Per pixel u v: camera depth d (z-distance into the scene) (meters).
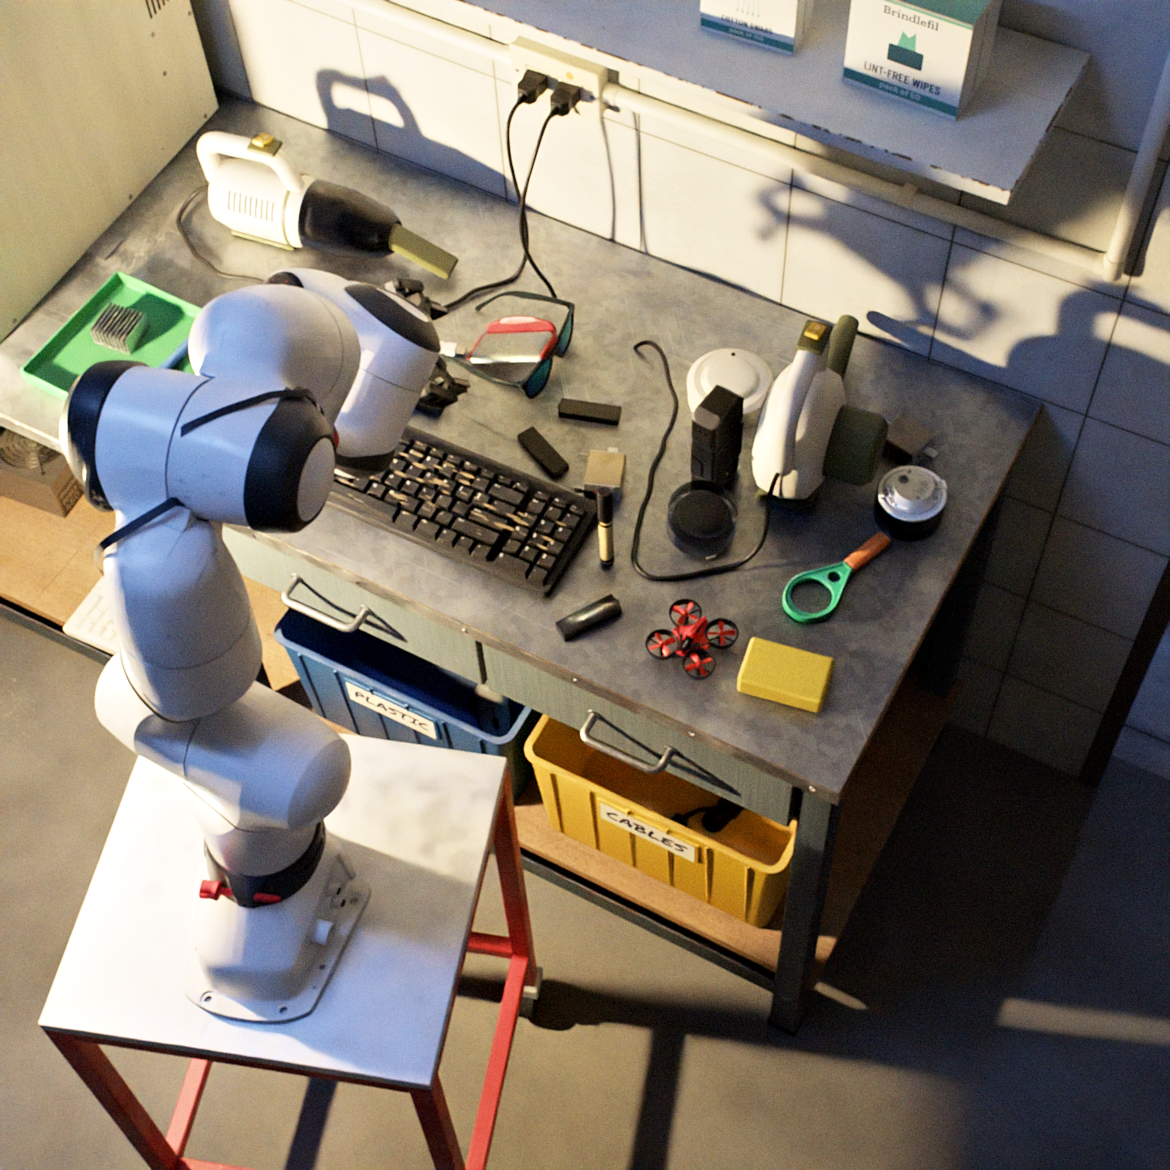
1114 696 2.603
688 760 2.086
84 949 1.935
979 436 2.184
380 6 2.238
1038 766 2.835
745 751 1.958
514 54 2.167
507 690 2.182
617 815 2.419
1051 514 2.367
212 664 1.511
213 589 1.460
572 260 2.357
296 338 1.498
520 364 2.264
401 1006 1.891
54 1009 1.901
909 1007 2.628
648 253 2.361
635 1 1.868
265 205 2.313
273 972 1.852
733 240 2.262
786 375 2.043
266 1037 1.877
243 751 1.624
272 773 1.618
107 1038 1.893
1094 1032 2.604
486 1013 2.638
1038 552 2.440
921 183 2.041
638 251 2.368
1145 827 2.775
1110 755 2.735
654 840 2.422
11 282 2.271
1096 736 2.703
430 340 1.811
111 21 2.255
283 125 2.503
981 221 2.021
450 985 1.902
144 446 1.430
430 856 1.982
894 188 2.051
